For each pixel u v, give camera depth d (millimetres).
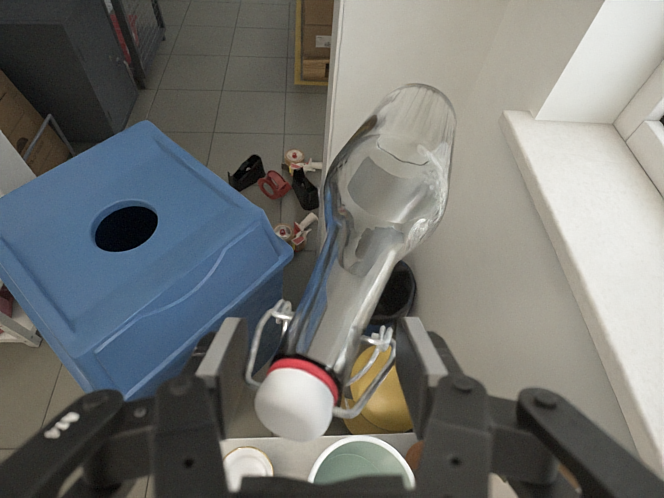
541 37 650
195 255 742
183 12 2939
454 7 757
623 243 528
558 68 607
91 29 1782
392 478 72
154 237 792
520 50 714
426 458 68
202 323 805
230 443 649
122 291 711
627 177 605
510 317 751
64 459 72
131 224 1132
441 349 122
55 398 1346
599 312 464
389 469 560
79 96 1838
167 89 2380
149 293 689
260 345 1253
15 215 779
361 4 747
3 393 1341
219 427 107
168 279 706
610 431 498
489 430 90
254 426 1342
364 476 72
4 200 780
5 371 1384
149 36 2553
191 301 745
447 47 826
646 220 555
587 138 655
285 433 120
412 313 1411
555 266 617
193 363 114
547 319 636
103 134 2035
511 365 745
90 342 629
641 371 424
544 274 646
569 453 75
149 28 2372
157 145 932
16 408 1317
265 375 1444
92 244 773
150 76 2447
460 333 987
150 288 699
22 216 783
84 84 1786
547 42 634
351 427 1276
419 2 747
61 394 1355
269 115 2296
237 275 819
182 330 765
